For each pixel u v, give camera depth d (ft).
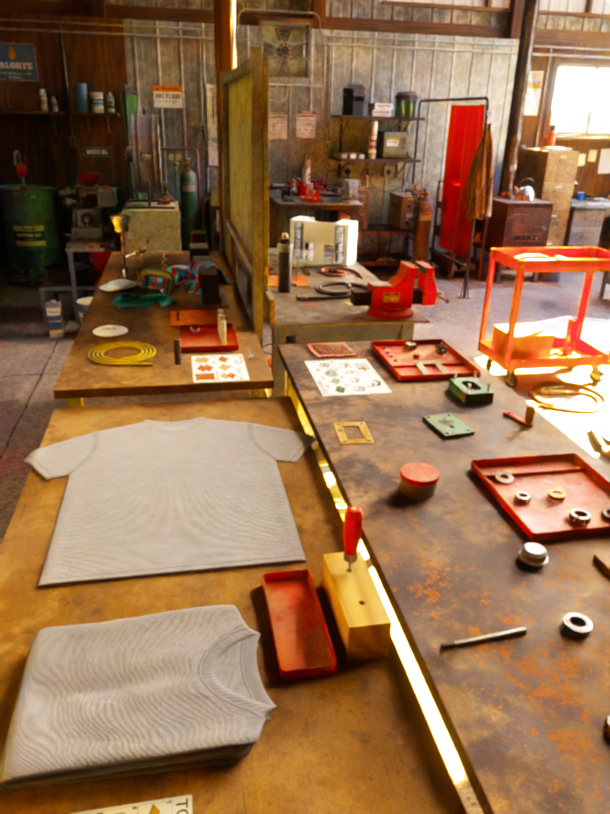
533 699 3.050
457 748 2.869
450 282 23.264
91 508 4.692
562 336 17.663
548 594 3.733
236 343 7.663
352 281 10.615
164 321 8.431
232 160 11.491
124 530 4.456
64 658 3.278
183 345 7.557
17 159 22.540
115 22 21.455
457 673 3.182
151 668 3.229
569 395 13.860
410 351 7.564
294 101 23.408
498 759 2.759
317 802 2.738
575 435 12.086
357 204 19.175
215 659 3.316
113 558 4.174
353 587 3.646
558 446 5.447
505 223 22.315
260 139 7.470
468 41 23.676
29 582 3.965
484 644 3.363
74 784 2.784
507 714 2.969
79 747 2.812
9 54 21.258
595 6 24.596
